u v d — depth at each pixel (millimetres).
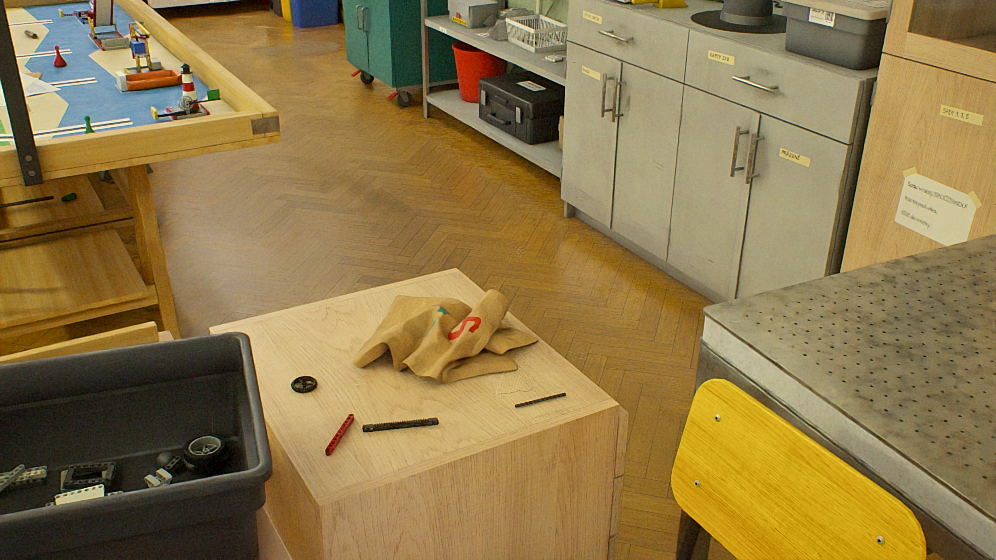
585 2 3318
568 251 3509
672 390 2704
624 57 3197
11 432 1194
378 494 1215
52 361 1184
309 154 4414
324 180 4125
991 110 2136
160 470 1191
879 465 1207
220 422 1276
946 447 1171
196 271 3347
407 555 1284
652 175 3207
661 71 3047
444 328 1498
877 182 2449
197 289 3228
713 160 2927
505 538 1368
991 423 1216
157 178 4134
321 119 4877
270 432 1326
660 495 2303
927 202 2333
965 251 1668
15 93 2113
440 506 1278
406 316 1580
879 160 2429
